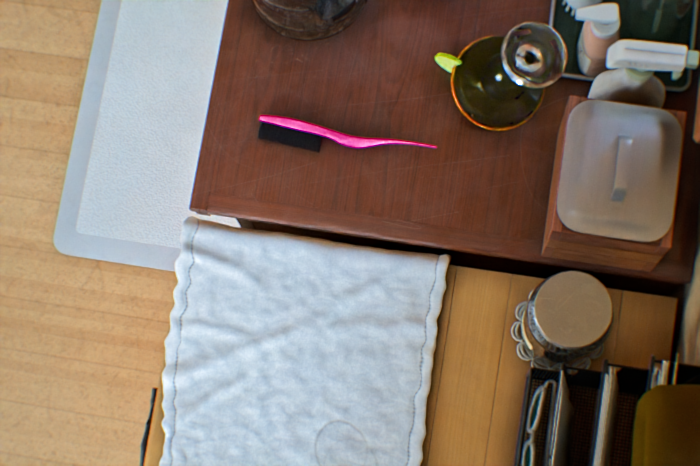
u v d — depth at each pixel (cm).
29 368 276.9
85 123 284.9
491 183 185.6
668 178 167.9
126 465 272.4
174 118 283.7
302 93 189.1
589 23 178.7
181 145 282.6
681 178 184.5
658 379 145.9
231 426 184.8
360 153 187.2
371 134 187.6
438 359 185.7
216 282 188.5
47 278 280.0
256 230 190.3
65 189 282.9
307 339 186.5
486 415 184.1
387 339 185.9
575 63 187.7
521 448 173.5
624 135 168.6
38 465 273.2
